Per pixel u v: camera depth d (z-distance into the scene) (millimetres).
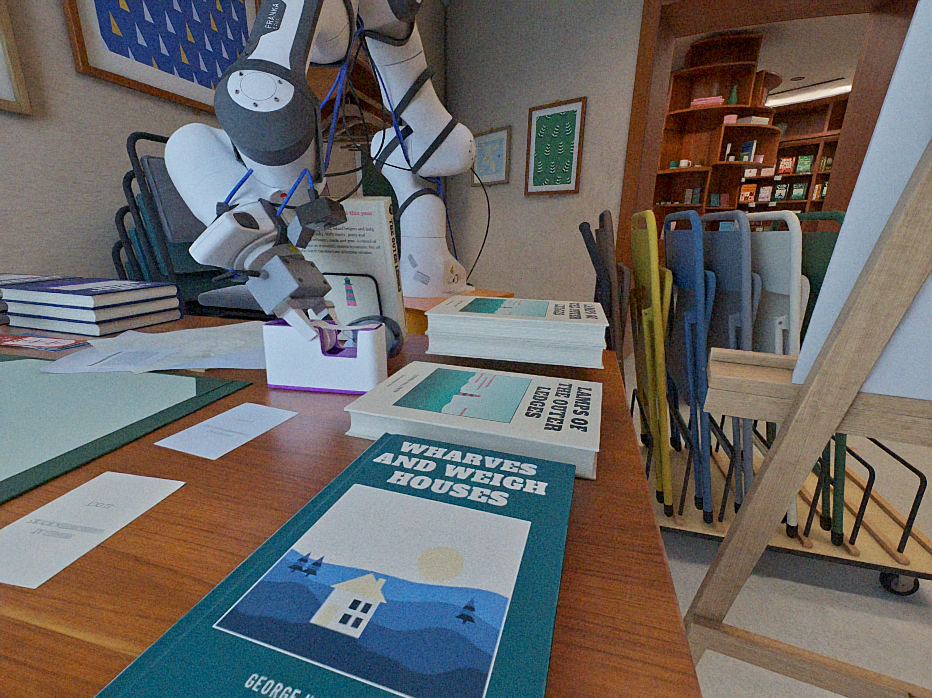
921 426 461
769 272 1143
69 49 1188
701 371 1148
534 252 3305
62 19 1168
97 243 1293
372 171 3691
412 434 406
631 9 2559
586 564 266
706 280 1155
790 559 1305
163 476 351
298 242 522
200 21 1550
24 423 430
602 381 584
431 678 174
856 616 1118
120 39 1300
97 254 1296
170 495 327
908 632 1078
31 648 210
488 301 672
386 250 651
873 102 2449
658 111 2836
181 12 1478
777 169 6905
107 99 1288
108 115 1294
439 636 192
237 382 549
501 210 3491
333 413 471
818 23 4162
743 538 580
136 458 377
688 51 4810
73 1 1168
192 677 174
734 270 1116
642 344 1435
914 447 2001
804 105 6299
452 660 182
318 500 286
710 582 634
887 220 399
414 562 234
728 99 4493
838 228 2659
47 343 704
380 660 181
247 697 167
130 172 1202
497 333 567
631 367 3070
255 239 498
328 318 561
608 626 226
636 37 2574
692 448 1211
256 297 507
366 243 650
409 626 197
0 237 1081
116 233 1343
